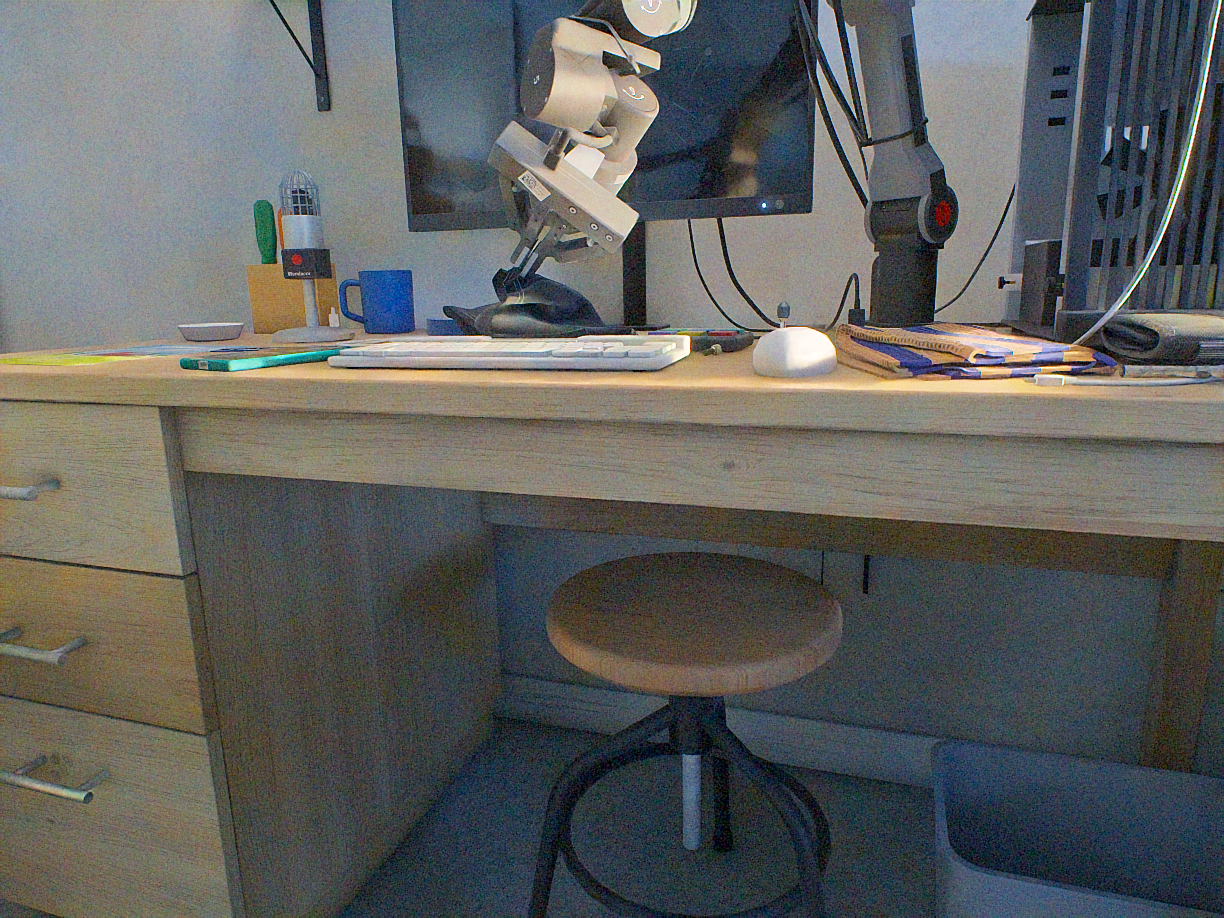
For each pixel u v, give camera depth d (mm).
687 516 1229
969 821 870
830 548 1168
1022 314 970
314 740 962
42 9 1516
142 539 775
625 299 1179
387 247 1387
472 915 1036
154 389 703
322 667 970
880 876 1088
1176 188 581
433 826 1209
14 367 804
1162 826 809
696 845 920
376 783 1090
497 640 1431
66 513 801
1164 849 811
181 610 778
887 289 899
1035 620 1174
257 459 731
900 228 882
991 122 1060
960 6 1044
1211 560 997
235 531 827
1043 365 550
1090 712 1176
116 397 720
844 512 570
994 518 539
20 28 1542
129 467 760
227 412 731
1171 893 816
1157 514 507
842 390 517
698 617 823
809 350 581
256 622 861
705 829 1188
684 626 802
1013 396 485
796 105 901
